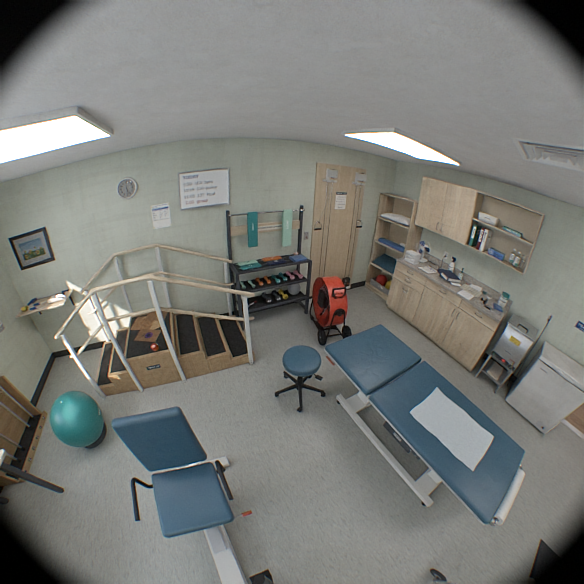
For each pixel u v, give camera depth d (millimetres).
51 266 1666
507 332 1872
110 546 686
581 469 897
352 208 3372
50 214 1442
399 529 1002
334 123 1385
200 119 1171
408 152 1936
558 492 831
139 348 1994
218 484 1022
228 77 577
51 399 1528
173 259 2524
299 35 329
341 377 2465
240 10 230
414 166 3047
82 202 1621
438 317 2763
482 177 2101
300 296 3355
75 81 310
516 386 1747
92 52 236
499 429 1105
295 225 3064
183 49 338
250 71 544
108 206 1821
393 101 722
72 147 911
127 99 555
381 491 1319
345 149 2827
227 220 2591
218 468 988
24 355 1430
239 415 1981
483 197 2185
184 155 2000
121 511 921
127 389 1949
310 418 2004
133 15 183
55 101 356
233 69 514
